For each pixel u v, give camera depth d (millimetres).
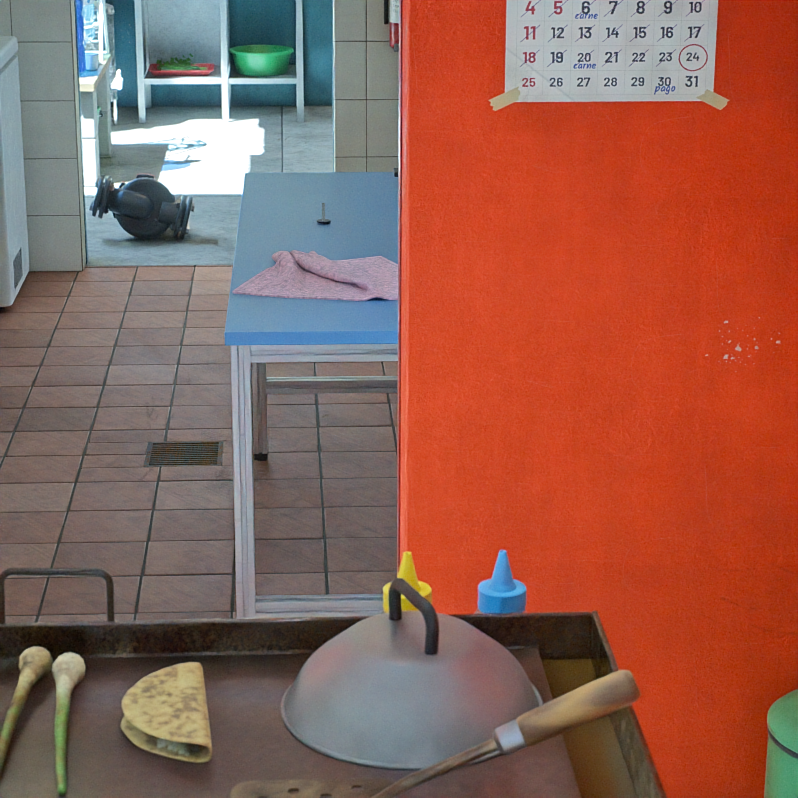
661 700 3148
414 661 1571
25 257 6852
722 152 2888
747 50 2845
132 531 4710
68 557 4555
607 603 3093
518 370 2970
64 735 1564
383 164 7065
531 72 2836
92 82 8380
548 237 2911
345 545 4630
